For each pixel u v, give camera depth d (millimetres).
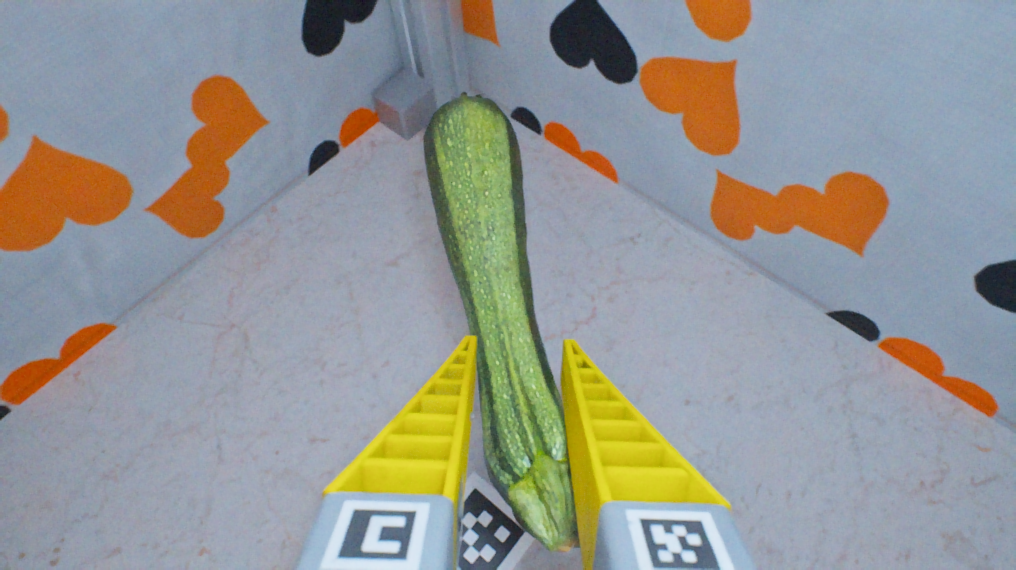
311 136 478
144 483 384
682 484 131
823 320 428
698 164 412
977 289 332
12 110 305
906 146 302
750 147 371
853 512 366
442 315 437
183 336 434
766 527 363
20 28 288
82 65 318
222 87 391
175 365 423
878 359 413
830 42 292
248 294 449
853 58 290
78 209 363
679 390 405
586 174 496
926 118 286
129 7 320
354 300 444
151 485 383
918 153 301
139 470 388
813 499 370
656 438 145
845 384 405
